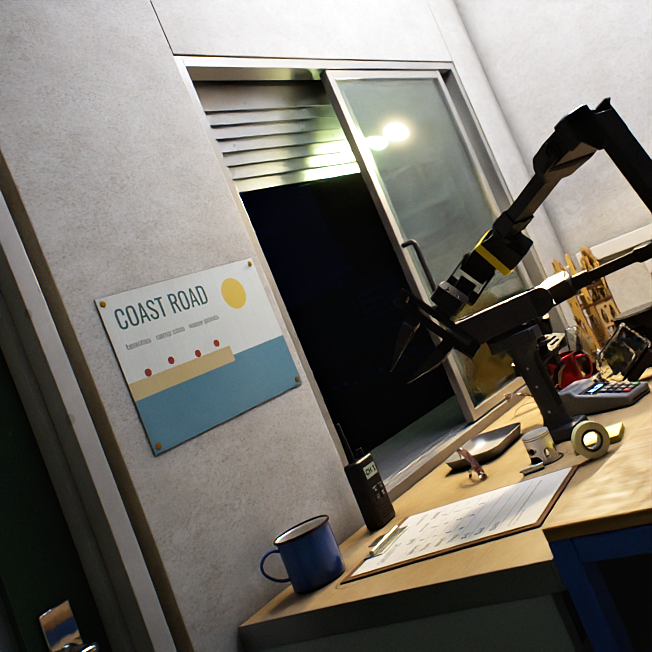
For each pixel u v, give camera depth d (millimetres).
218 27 1787
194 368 1405
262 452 1453
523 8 2656
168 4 1695
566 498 1229
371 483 1512
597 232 2638
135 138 1497
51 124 1374
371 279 5896
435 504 1499
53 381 1195
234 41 1810
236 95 1882
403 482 1701
